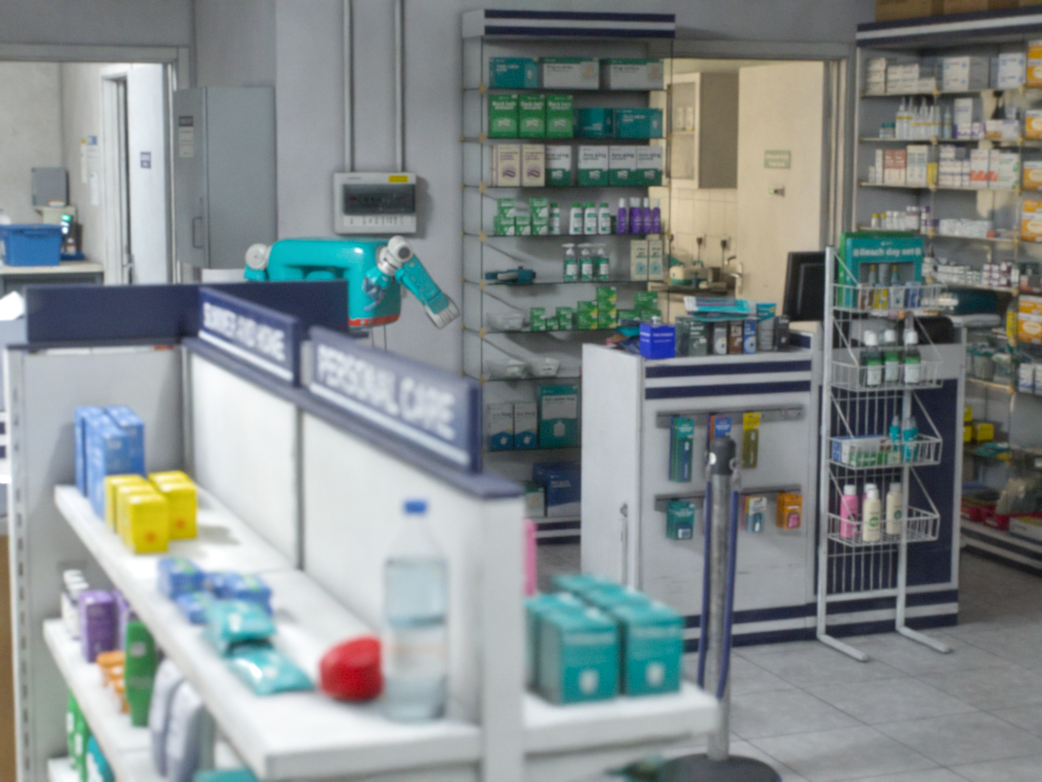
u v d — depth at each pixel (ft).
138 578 9.874
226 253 25.783
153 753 9.519
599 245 26.547
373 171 26.249
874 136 28.721
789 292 21.623
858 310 20.600
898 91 27.752
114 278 39.941
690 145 35.428
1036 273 25.383
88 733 11.968
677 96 35.211
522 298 27.122
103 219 39.901
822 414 21.434
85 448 12.019
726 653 16.639
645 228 26.701
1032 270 25.373
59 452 12.533
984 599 23.735
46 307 12.416
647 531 20.853
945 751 17.828
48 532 12.573
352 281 21.335
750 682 20.073
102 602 11.506
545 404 26.530
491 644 7.329
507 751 7.410
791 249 30.276
